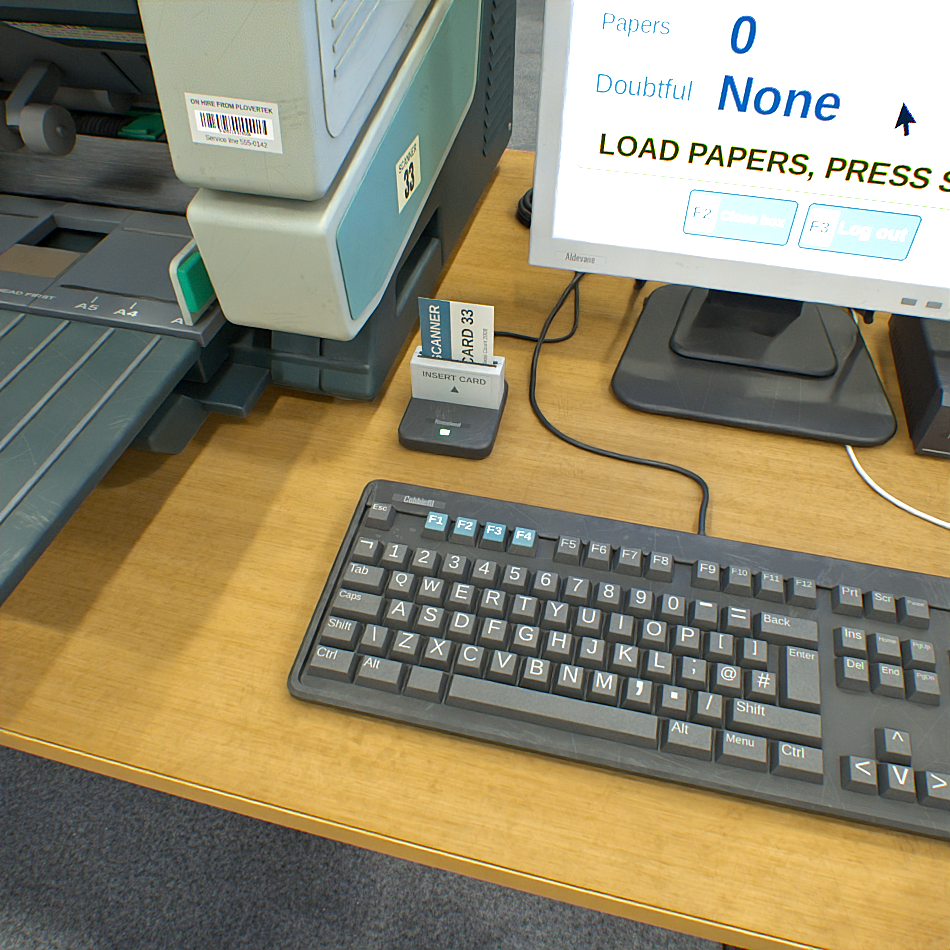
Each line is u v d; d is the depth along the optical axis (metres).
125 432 0.444
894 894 0.367
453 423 0.573
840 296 0.550
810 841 0.384
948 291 0.529
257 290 0.461
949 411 0.538
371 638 0.442
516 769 0.410
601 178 0.543
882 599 0.451
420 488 0.515
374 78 0.442
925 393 0.563
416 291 0.631
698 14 0.465
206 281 0.499
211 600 0.484
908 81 0.460
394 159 0.496
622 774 0.408
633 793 0.401
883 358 0.655
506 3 0.736
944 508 0.538
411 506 0.506
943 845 0.382
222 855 1.056
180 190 0.597
